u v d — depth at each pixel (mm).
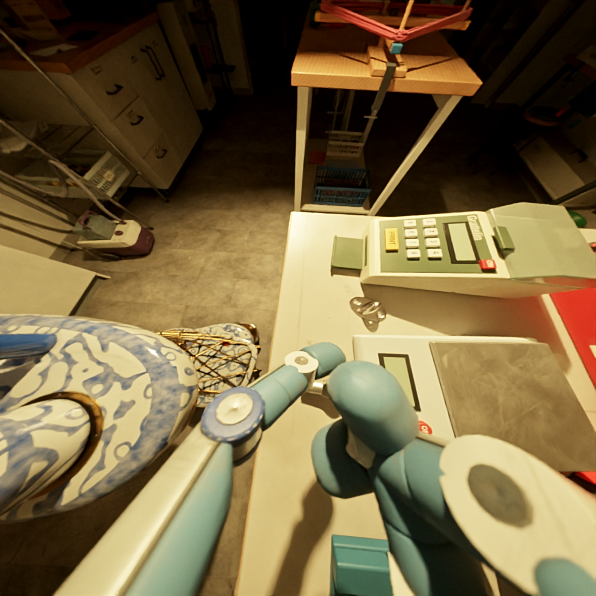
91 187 977
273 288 1165
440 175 1716
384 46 611
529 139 1504
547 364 152
